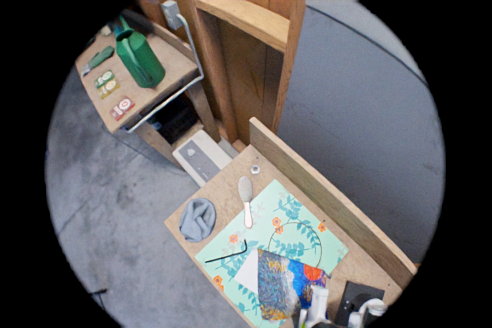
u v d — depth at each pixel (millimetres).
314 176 451
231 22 478
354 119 391
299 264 499
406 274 386
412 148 315
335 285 500
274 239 554
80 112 1902
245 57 697
